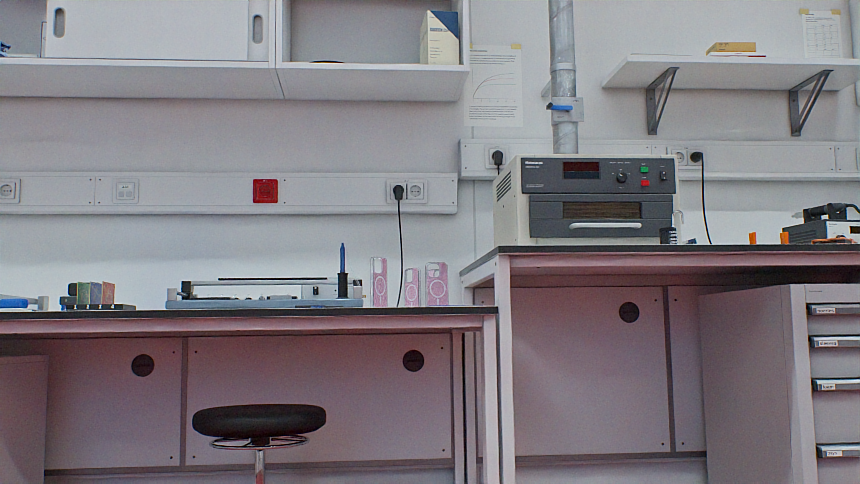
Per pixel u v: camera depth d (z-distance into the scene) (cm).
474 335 265.9
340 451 257.9
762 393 223.1
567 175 220.0
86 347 254.9
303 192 266.9
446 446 261.0
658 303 273.0
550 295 270.0
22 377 226.1
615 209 235.8
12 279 262.6
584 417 266.1
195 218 270.2
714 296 253.0
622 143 279.0
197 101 275.0
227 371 257.8
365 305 271.7
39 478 237.9
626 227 217.8
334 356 261.3
